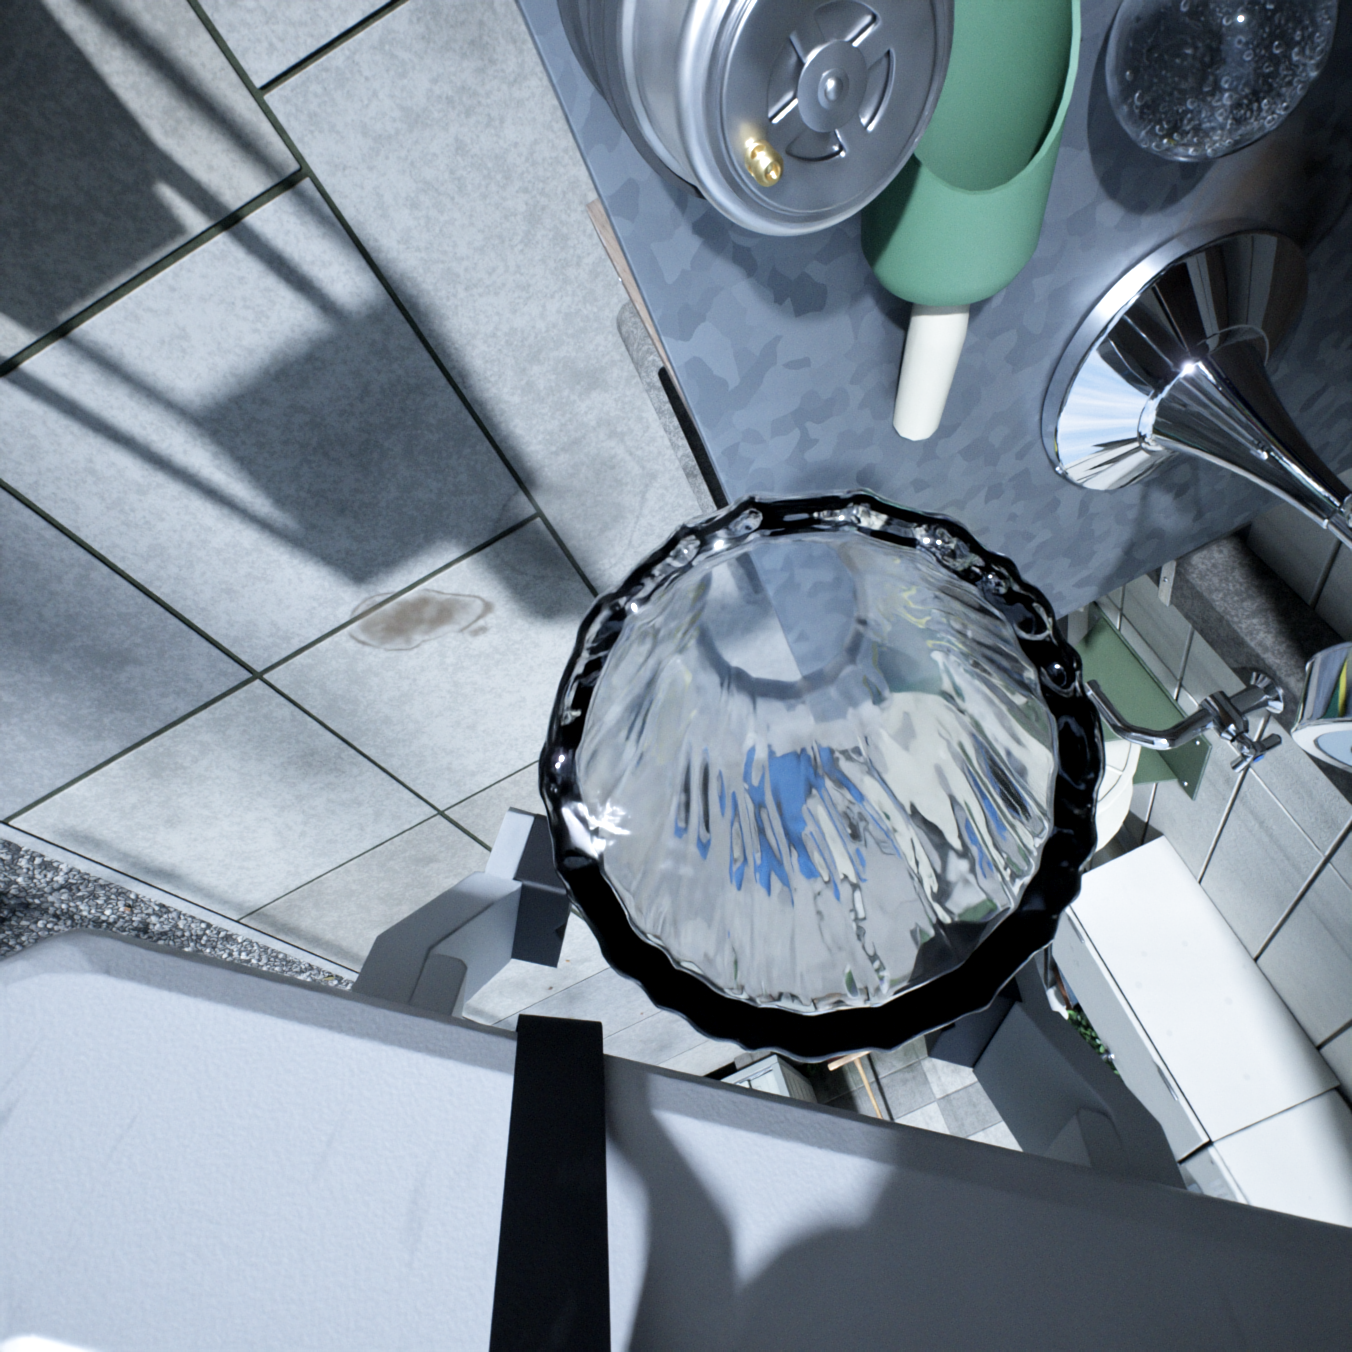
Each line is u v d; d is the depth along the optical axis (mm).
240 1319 74
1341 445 581
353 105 965
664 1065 3949
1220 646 958
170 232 1000
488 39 959
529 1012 3017
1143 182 385
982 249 303
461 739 1830
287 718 1629
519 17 953
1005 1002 135
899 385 404
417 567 1467
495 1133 91
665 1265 85
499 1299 74
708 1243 87
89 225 971
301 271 1075
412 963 115
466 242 1110
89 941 100
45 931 1874
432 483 1357
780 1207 92
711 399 400
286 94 939
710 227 341
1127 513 563
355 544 1395
